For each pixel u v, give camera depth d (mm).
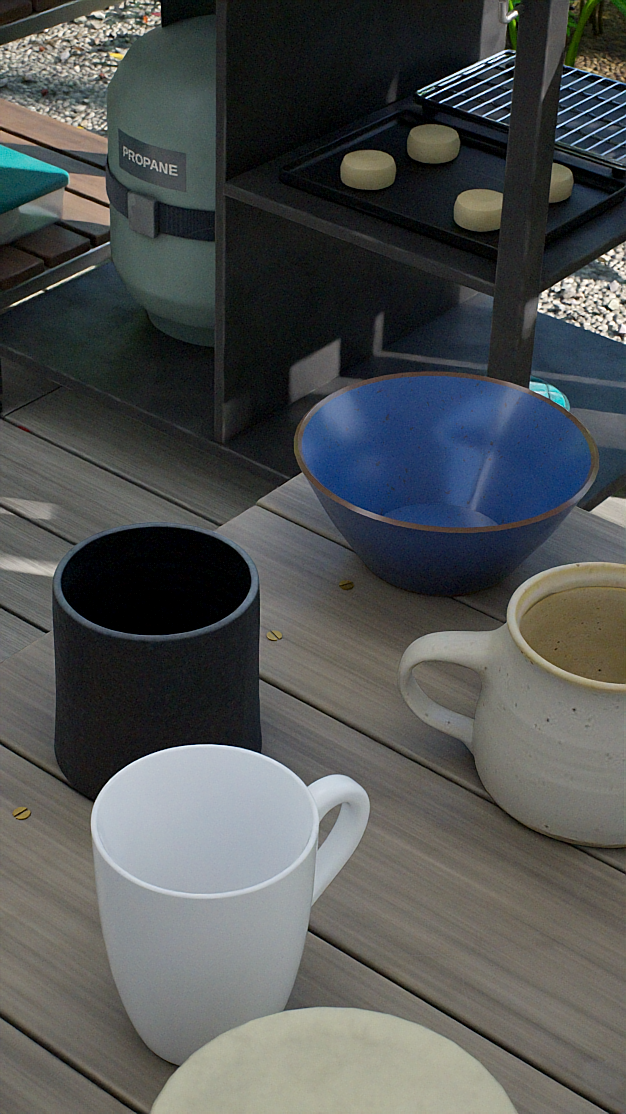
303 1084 611
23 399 2710
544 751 829
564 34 1876
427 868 834
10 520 2471
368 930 804
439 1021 766
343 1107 605
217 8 2110
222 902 677
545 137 1920
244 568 857
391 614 979
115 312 2665
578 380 2551
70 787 870
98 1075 740
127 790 729
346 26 2278
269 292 2356
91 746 846
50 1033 756
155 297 2537
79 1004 768
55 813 855
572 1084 744
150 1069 743
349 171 2183
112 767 845
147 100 2415
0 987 774
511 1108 605
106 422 2667
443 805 866
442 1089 611
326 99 2300
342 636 963
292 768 883
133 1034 756
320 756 890
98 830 703
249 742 866
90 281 2735
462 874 832
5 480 2545
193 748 738
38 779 873
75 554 856
